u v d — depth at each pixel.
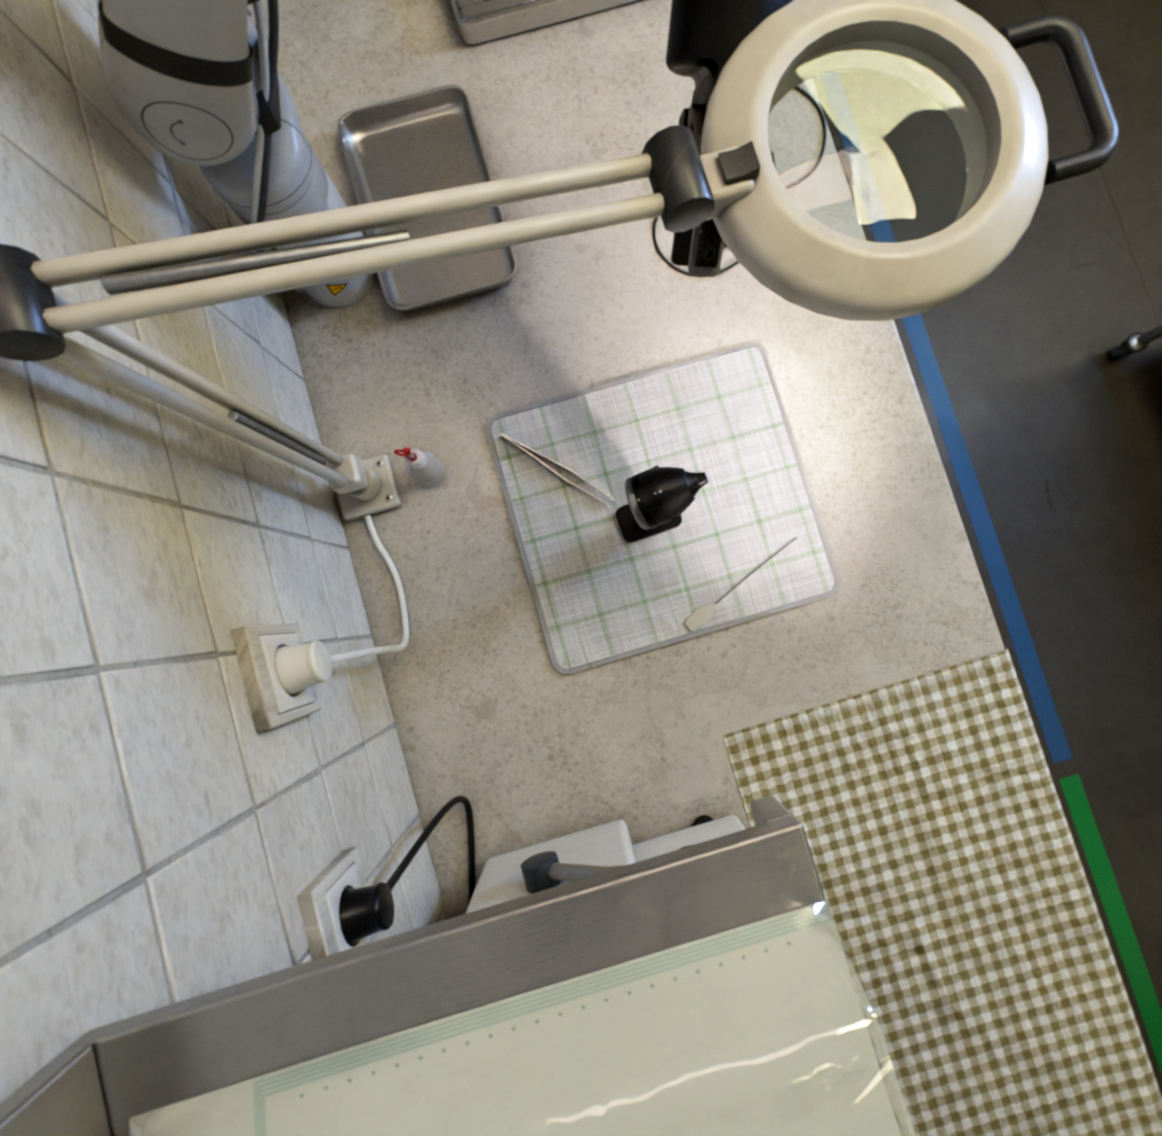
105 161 0.445
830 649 0.707
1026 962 0.681
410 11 0.764
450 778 0.696
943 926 0.684
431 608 0.710
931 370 1.655
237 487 0.496
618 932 0.242
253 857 0.384
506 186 0.310
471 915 0.249
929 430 0.726
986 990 0.679
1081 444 1.641
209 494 0.452
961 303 1.669
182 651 0.373
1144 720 1.589
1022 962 0.681
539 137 0.752
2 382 0.301
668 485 0.524
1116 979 0.679
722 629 0.709
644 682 0.704
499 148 0.751
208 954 0.325
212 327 0.533
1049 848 0.689
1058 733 1.585
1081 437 1.643
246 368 0.577
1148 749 1.583
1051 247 1.681
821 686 0.704
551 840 0.670
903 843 0.690
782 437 0.721
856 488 0.721
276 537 0.539
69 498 0.321
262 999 0.240
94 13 0.493
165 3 0.365
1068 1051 0.675
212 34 0.387
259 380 0.598
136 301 0.283
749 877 0.244
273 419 0.496
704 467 0.719
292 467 0.621
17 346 0.278
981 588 0.712
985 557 1.618
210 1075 0.238
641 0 0.765
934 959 0.681
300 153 0.543
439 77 0.757
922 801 0.694
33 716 0.266
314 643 0.462
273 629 0.464
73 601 0.304
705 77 0.417
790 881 0.244
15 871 0.241
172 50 0.391
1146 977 1.542
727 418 0.723
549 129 0.753
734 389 0.726
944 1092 0.671
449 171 0.747
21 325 0.269
